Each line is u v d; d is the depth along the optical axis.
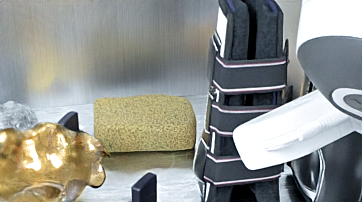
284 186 0.947
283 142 0.522
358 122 0.562
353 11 0.374
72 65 1.078
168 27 1.067
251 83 0.770
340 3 0.379
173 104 1.026
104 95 1.117
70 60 1.073
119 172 0.973
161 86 1.123
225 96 0.785
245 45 0.759
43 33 1.041
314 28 0.391
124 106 1.024
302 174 0.893
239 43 0.754
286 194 0.933
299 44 0.407
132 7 1.039
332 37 0.381
